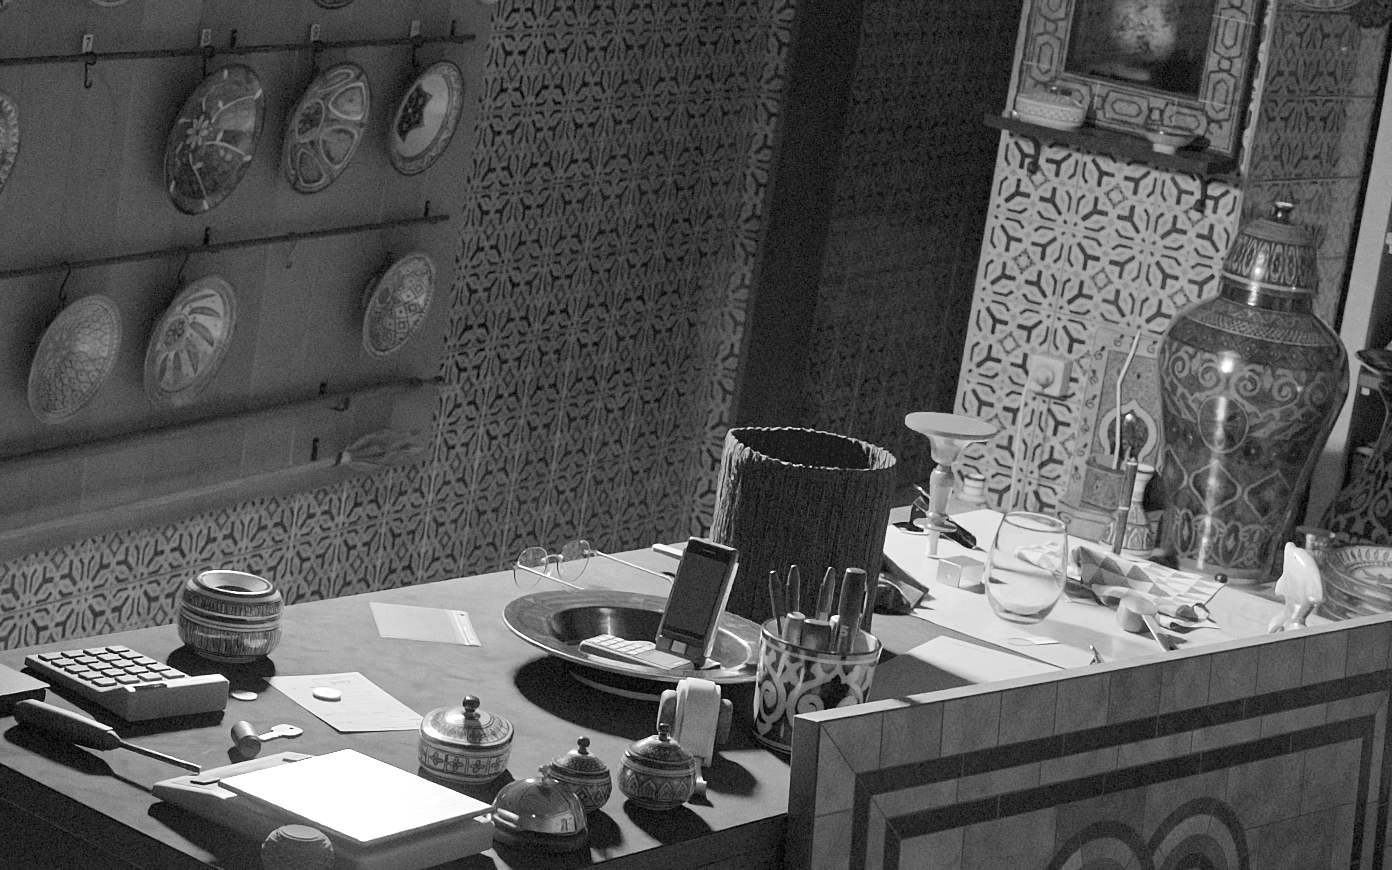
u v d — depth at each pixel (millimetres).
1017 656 3647
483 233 6615
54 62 5280
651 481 7466
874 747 3085
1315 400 5642
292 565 6308
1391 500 6145
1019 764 3243
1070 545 4182
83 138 5435
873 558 3542
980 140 8566
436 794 2837
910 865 3145
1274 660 3534
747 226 7520
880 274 8236
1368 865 3727
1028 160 6256
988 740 3203
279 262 6003
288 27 5853
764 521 3498
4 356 5393
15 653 3147
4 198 5298
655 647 3397
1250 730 3519
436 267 6310
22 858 2871
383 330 6296
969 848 3205
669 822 2984
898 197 8222
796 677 3200
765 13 7406
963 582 3933
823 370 8087
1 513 5481
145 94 5549
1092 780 3331
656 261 7252
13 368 5420
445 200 6429
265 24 5792
